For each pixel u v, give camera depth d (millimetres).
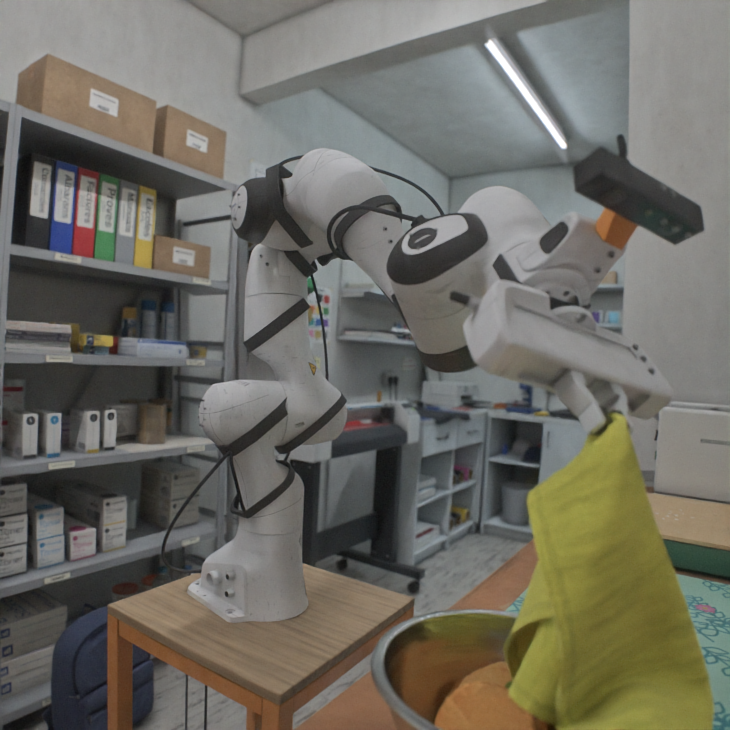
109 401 2305
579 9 1927
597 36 2586
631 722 346
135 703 1667
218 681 740
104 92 1745
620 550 370
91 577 2259
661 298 1680
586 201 4231
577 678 373
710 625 728
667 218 428
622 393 435
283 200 826
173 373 2516
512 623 536
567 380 420
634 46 1729
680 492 1264
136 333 2399
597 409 400
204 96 2623
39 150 1876
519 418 3850
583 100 3258
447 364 622
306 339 936
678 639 395
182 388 2560
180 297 2525
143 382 2441
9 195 1510
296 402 901
